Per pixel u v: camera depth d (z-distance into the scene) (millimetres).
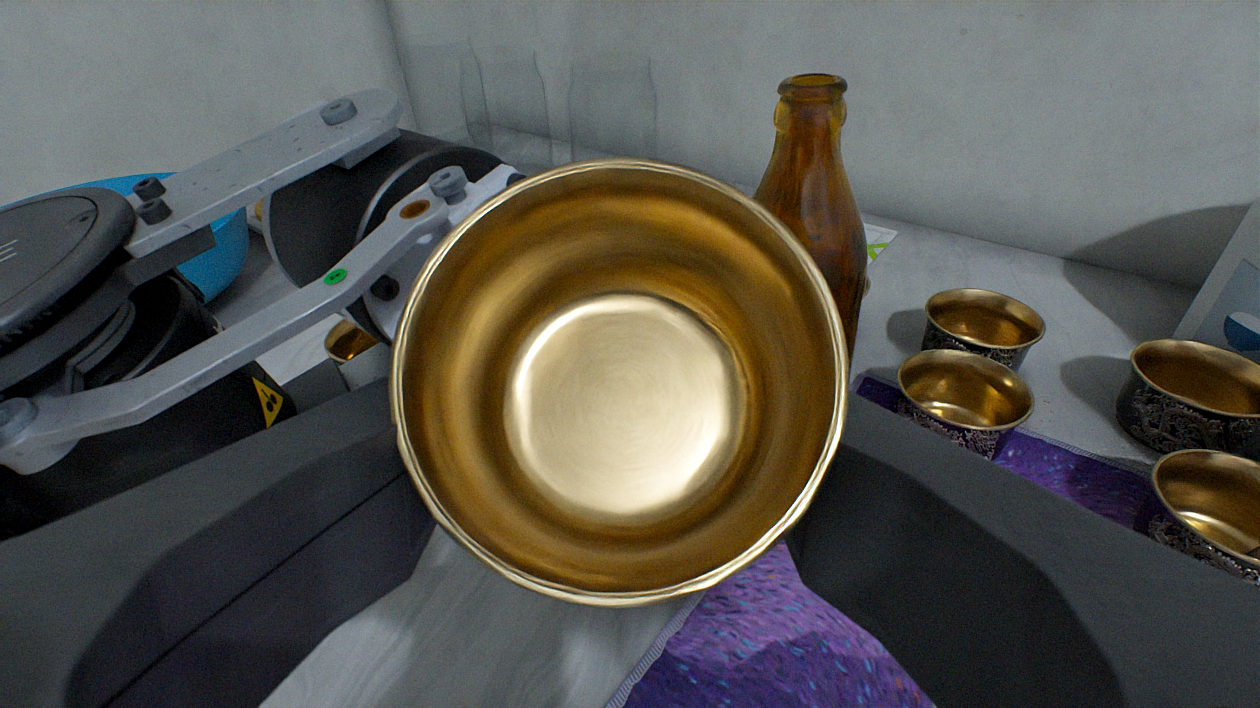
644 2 643
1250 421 321
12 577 58
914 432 90
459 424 104
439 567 312
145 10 689
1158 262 489
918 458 83
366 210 142
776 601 289
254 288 538
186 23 720
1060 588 59
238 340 117
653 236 112
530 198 100
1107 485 335
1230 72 416
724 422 125
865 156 583
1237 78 416
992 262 523
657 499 122
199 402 146
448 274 98
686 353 128
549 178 99
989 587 68
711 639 276
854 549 88
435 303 98
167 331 141
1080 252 517
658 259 121
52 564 60
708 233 104
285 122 159
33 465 115
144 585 58
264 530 73
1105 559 63
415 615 293
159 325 144
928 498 76
